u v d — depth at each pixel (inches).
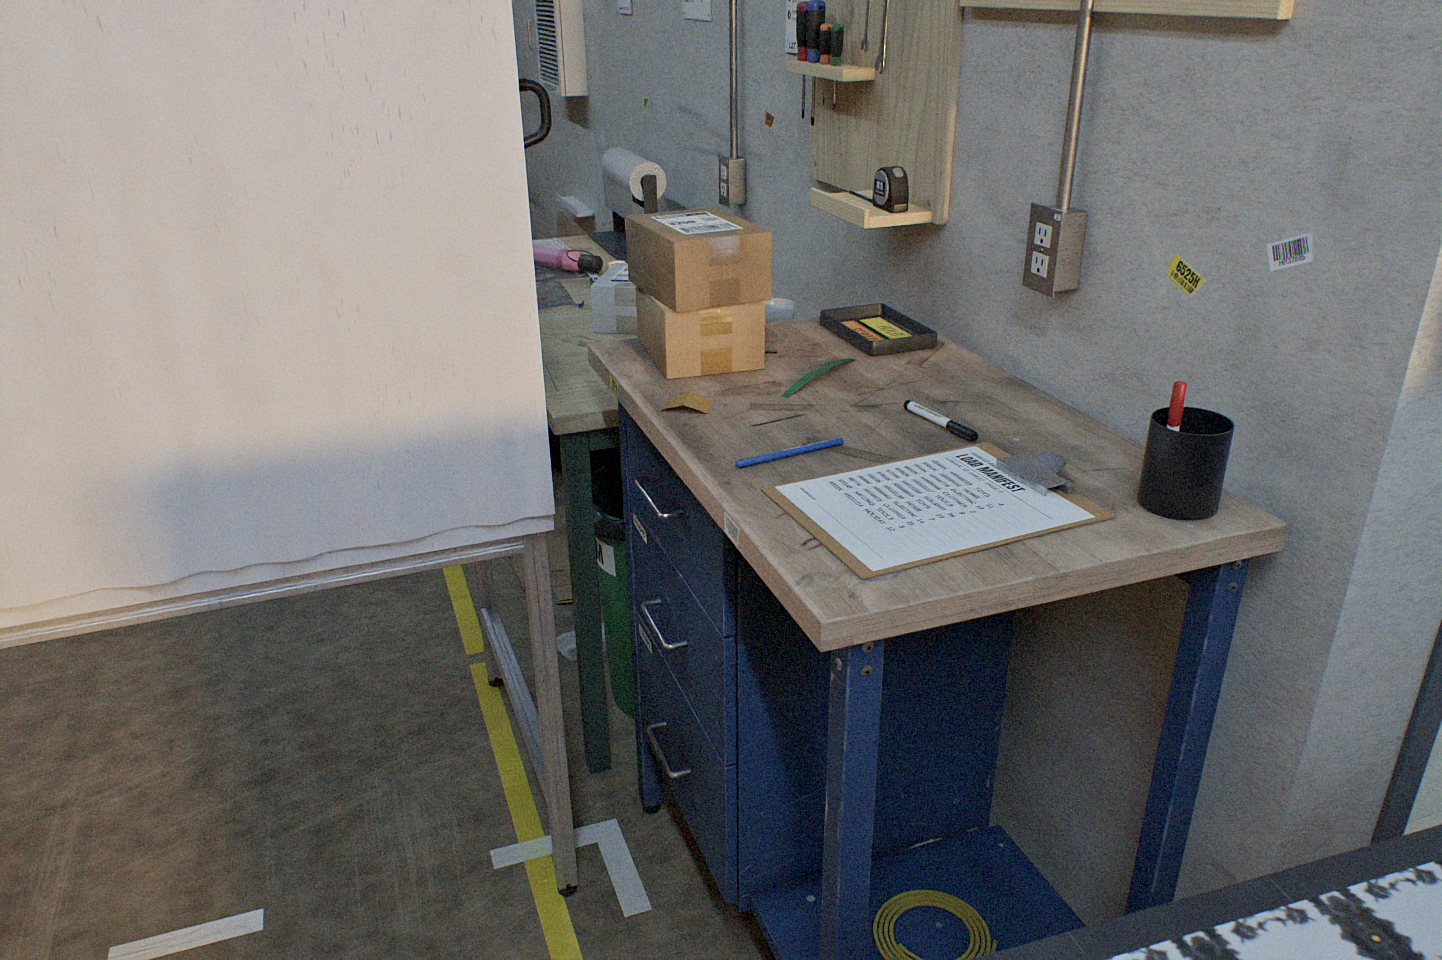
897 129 71.62
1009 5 58.53
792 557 43.89
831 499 48.35
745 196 100.43
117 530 55.12
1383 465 42.49
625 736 93.10
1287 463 46.70
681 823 83.50
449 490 61.00
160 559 56.18
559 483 139.48
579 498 78.30
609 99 139.62
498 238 56.27
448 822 83.89
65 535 54.55
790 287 94.20
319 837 82.58
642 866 79.53
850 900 47.38
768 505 48.19
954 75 65.18
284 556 58.60
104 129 48.16
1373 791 51.73
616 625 91.26
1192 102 48.52
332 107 50.87
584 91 149.12
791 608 42.21
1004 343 65.19
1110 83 53.21
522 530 63.81
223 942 73.69
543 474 62.22
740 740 60.35
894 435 55.27
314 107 50.65
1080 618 62.37
